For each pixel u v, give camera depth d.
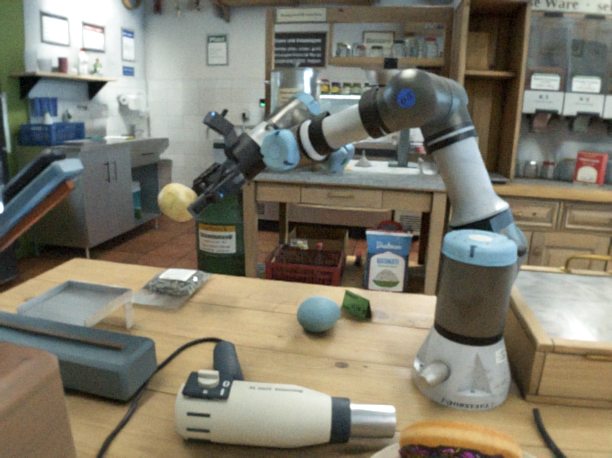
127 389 0.502
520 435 0.472
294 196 2.201
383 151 3.801
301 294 0.853
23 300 0.776
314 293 0.859
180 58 4.751
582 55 1.917
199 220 2.555
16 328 0.558
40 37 3.283
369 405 0.465
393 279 2.274
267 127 0.754
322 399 0.455
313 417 0.438
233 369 0.536
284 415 0.434
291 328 0.718
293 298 0.833
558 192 1.906
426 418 0.505
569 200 1.924
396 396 0.546
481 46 2.147
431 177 2.177
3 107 2.543
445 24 2.211
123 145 3.557
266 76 2.468
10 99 3.068
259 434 0.431
